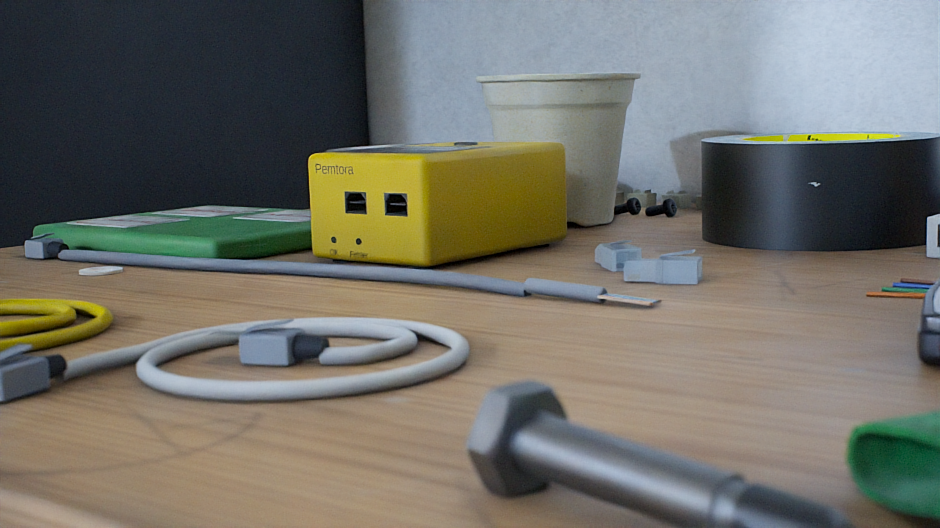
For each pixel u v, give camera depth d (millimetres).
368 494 268
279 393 349
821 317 446
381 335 430
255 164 985
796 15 833
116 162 890
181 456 301
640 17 905
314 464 291
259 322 443
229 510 261
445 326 452
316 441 310
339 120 1050
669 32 892
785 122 847
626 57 916
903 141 606
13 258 687
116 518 258
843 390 343
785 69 843
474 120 1009
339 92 1048
